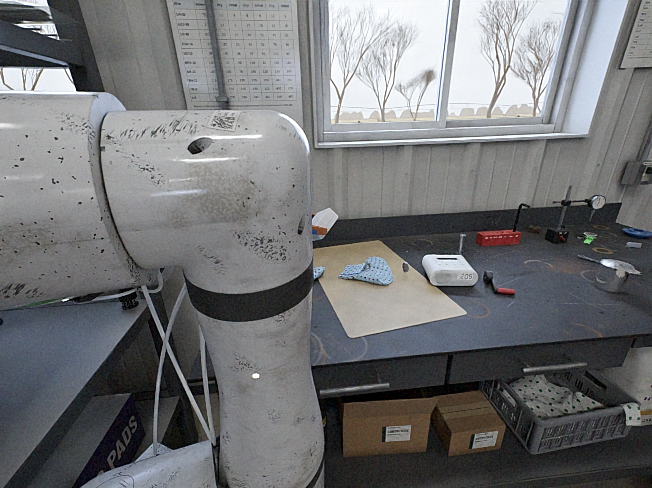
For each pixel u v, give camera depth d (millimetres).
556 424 1049
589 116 1364
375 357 715
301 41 1138
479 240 1313
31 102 157
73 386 740
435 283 996
